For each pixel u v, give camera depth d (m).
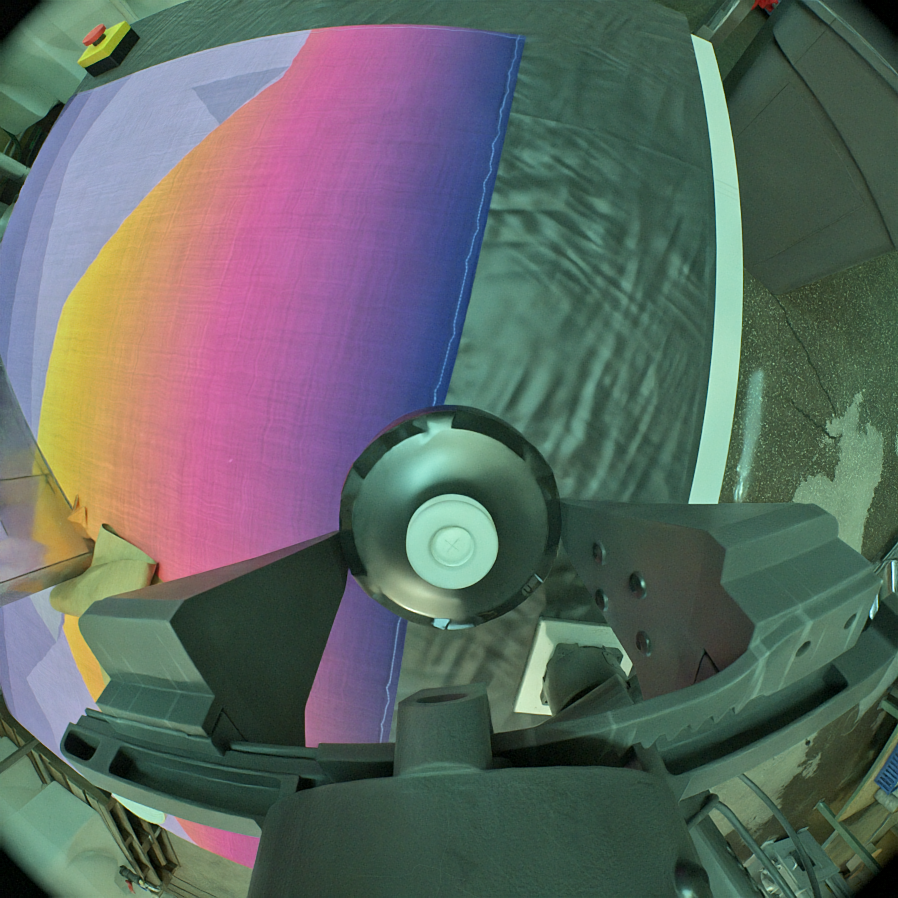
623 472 0.304
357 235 0.301
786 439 1.053
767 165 0.634
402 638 0.312
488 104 0.294
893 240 0.485
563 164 0.296
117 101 0.300
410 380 0.305
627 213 0.296
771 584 0.050
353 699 0.315
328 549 0.116
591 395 0.303
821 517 0.052
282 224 0.302
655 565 0.075
